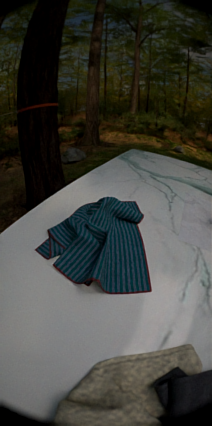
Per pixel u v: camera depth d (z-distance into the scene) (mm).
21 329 147
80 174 2631
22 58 576
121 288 232
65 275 248
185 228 363
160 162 847
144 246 315
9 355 97
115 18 3205
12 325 148
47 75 774
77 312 193
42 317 176
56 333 156
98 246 284
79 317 186
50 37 486
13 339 127
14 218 1563
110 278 248
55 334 155
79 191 506
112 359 124
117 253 297
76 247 279
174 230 358
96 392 67
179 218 399
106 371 105
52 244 304
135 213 369
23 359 101
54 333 156
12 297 193
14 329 143
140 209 430
